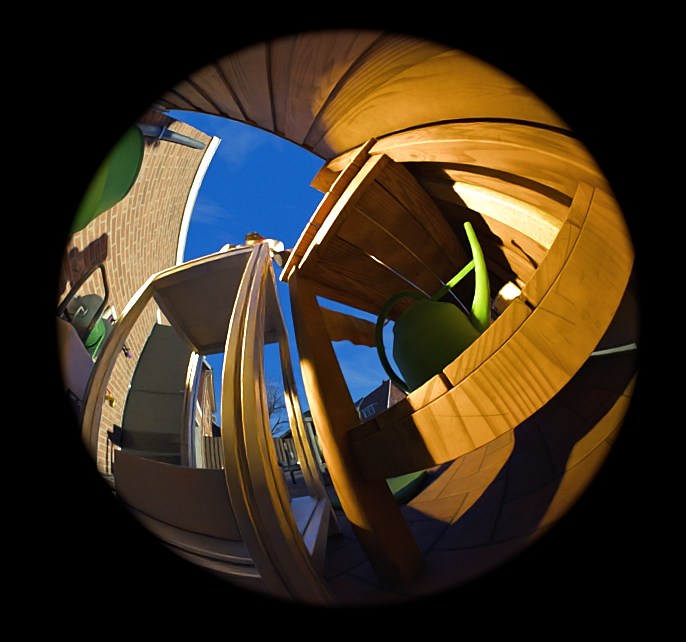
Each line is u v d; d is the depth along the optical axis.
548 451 0.111
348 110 0.242
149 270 0.970
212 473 0.105
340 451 0.180
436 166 0.313
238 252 0.384
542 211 0.148
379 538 0.086
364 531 0.103
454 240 0.660
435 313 0.323
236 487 0.072
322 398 0.236
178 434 0.837
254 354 0.172
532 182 0.116
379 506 0.128
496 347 0.102
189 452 0.266
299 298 0.400
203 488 0.085
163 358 1.209
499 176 0.177
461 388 0.114
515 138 0.054
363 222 0.496
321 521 0.140
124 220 0.349
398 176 0.405
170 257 1.390
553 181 0.052
